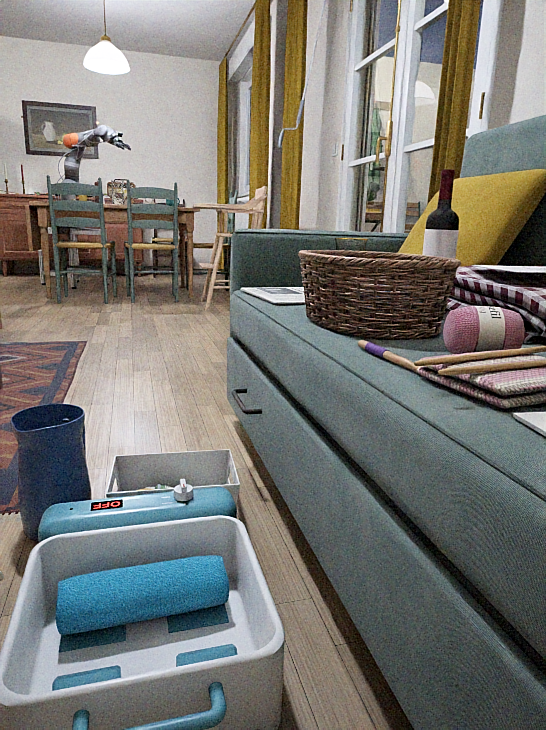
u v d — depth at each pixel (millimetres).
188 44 5450
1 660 545
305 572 910
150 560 816
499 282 964
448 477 459
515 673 387
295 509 919
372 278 784
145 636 727
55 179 5834
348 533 686
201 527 826
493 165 1435
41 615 731
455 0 1601
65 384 1909
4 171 5675
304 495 863
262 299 1268
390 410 569
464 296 984
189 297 4381
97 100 5745
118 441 1433
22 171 5573
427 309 818
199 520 824
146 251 6310
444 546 470
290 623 790
